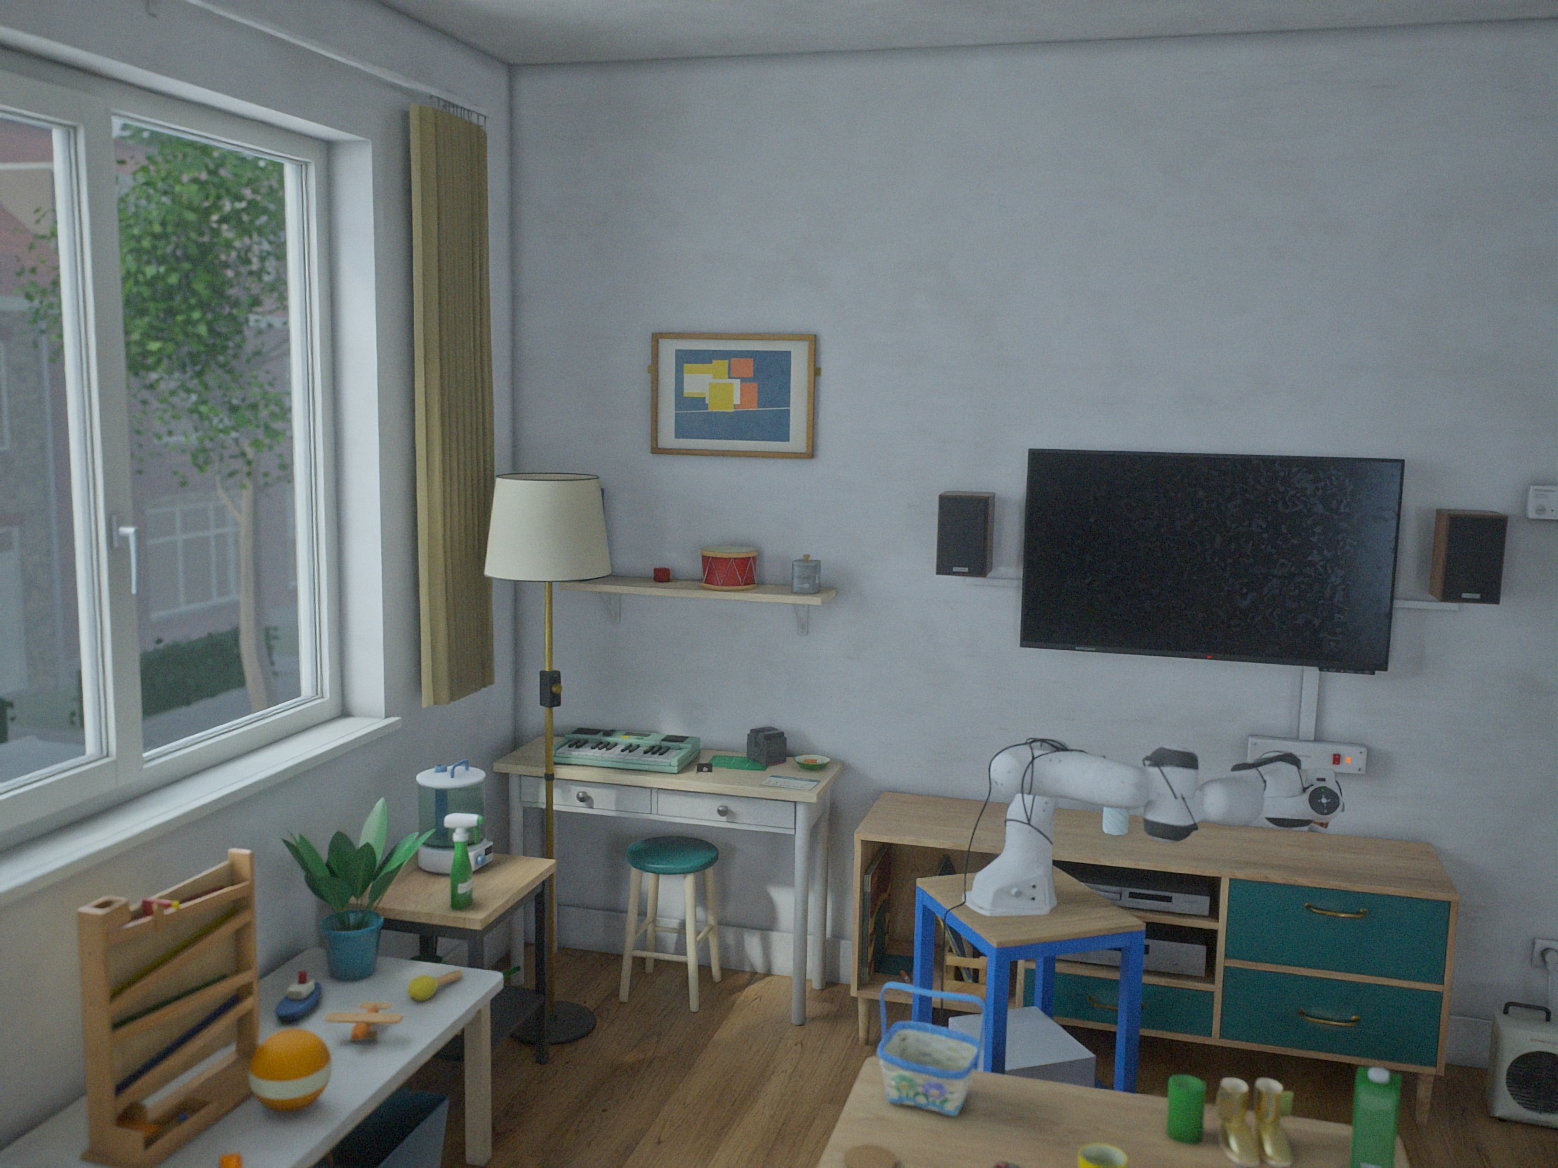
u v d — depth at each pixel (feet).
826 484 13.838
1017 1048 11.307
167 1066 8.660
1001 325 13.195
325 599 12.256
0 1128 8.507
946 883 11.694
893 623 13.848
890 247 13.368
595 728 14.462
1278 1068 12.828
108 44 8.861
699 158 13.735
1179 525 12.787
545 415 14.517
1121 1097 9.377
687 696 14.521
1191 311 12.741
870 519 13.769
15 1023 8.570
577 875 15.129
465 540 12.883
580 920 15.126
